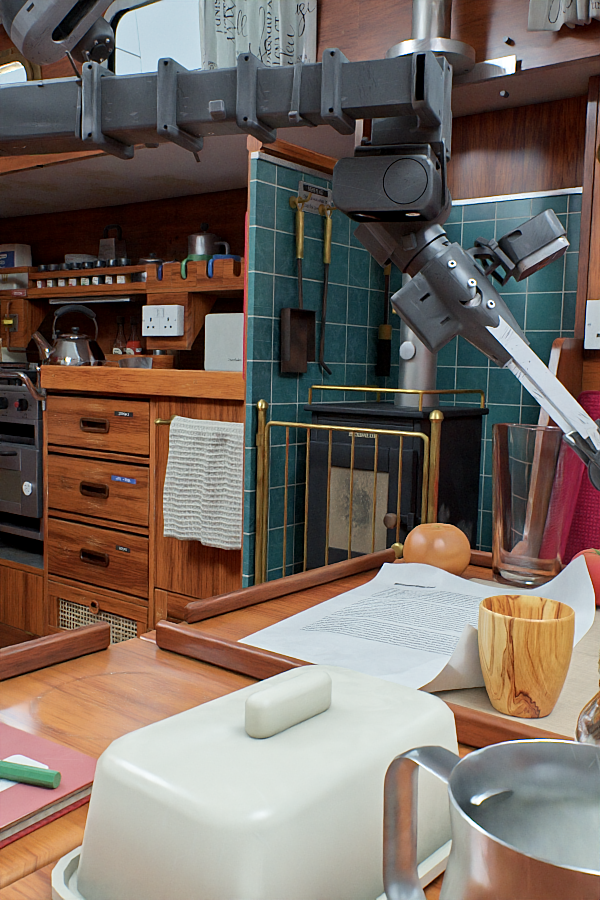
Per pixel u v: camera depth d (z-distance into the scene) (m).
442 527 0.824
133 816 0.293
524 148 1.729
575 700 0.519
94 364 2.552
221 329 2.449
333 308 1.645
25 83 0.672
